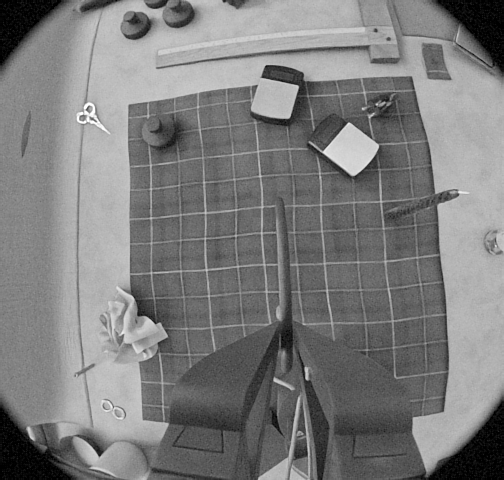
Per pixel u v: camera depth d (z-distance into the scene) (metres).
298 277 0.498
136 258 0.535
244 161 0.524
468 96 0.485
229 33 0.549
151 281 0.529
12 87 0.498
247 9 0.549
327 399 0.063
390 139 0.496
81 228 0.555
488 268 0.461
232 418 0.060
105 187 0.555
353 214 0.495
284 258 0.129
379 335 0.476
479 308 0.458
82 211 0.558
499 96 0.476
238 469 0.055
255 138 0.525
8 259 0.504
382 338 0.475
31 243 0.545
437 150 0.486
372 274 0.484
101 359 0.532
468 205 0.473
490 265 0.461
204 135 0.537
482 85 0.482
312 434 0.085
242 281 0.509
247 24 0.546
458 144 0.482
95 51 0.585
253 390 0.073
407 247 0.480
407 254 0.480
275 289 0.502
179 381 0.068
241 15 0.549
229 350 0.092
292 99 0.496
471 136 0.480
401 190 0.488
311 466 0.299
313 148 0.495
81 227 0.555
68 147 0.572
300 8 0.536
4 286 0.491
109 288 0.539
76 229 0.556
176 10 0.536
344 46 0.507
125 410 0.519
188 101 0.546
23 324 0.519
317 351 0.090
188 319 0.516
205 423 0.061
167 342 0.517
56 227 0.561
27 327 0.525
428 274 0.473
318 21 0.529
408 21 0.506
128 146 0.554
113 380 0.526
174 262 0.526
